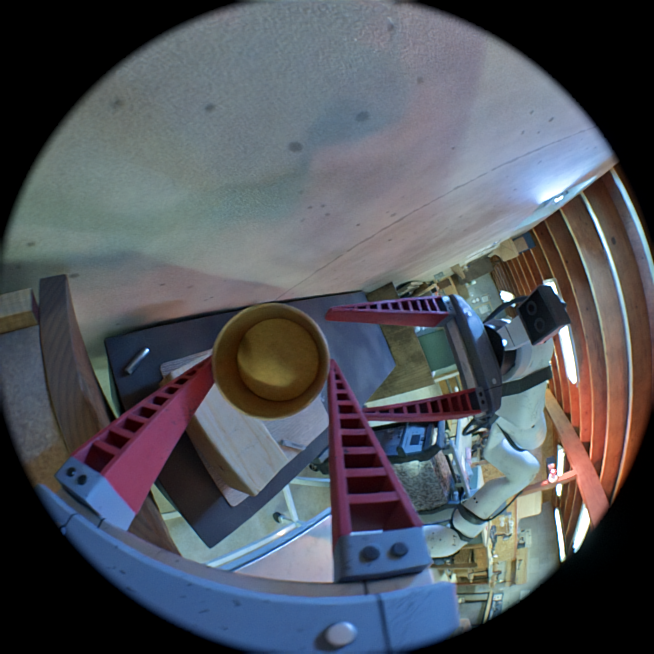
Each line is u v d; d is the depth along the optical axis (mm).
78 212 84
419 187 286
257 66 67
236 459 266
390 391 1173
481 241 1135
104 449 51
